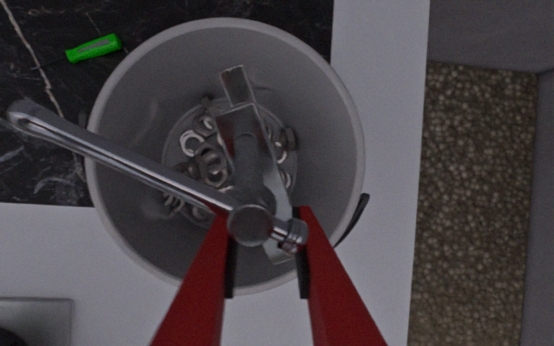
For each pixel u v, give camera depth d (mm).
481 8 1001
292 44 390
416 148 667
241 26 383
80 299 602
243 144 133
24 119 69
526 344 1488
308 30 638
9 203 585
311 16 638
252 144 135
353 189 402
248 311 636
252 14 625
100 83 597
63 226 596
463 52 1329
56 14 586
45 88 587
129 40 601
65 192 594
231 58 460
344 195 419
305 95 475
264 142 151
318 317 74
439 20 1090
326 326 68
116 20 598
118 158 74
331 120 449
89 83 595
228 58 460
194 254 470
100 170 380
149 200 506
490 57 1360
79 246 600
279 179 156
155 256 399
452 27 1131
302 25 636
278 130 630
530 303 1482
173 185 76
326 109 448
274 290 641
